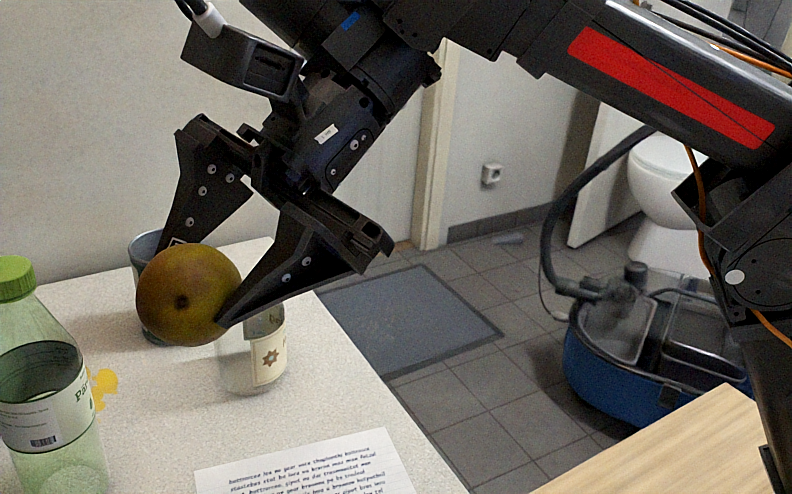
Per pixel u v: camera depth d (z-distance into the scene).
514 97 2.470
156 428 0.620
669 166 2.340
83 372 0.497
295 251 0.350
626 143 1.575
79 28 0.701
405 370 2.022
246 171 0.408
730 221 0.378
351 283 2.403
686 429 0.735
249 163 0.410
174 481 0.571
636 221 2.933
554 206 1.781
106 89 0.745
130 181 0.811
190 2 0.300
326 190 0.386
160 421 0.628
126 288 0.804
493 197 2.682
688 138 0.375
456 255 2.609
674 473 0.681
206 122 0.440
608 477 0.672
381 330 2.176
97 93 0.742
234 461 0.593
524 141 2.610
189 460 0.591
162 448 0.601
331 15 0.374
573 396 1.970
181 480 0.572
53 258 0.812
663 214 2.431
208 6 0.307
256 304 0.376
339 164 0.386
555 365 2.084
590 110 2.706
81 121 0.749
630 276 1.855
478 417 1.877
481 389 1.974
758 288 0.397
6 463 0.578
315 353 0.722
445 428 1.835
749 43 0.372
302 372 0.695
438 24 0.356
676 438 0.722
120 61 0.737
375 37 0.377
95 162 0.779
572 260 2.624
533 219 2.860
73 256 0.823
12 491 0.554
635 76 0.363
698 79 0.357
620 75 0.364
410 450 0.614
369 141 0.397
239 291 0.363
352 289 2.365
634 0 0.384
